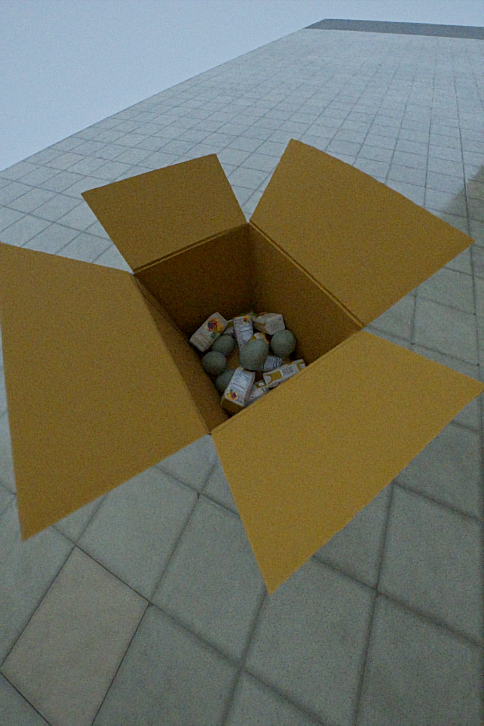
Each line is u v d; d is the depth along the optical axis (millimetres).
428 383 131
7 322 118
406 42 2198
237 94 1327
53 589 285
